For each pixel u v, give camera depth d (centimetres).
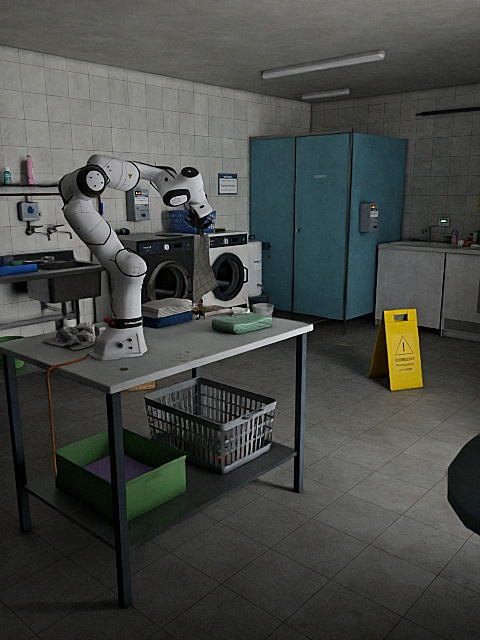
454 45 424.3
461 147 595.7
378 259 615.1
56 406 400.8
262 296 618.6
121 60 468.3
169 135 547.4
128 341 216.8
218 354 221.2
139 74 511.7
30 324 464.9
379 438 347.4
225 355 224.3
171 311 265.2
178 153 559.0
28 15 347.5
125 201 520.9
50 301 426.2
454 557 235.5
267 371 475.8
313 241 599.1
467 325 563.7
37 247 463.6
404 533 251.9
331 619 201.9
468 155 592.5
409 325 435.1
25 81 436.1
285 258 627.4
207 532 253.0
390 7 334.5
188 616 203.5
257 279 611.5
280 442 342.4
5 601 211.5
